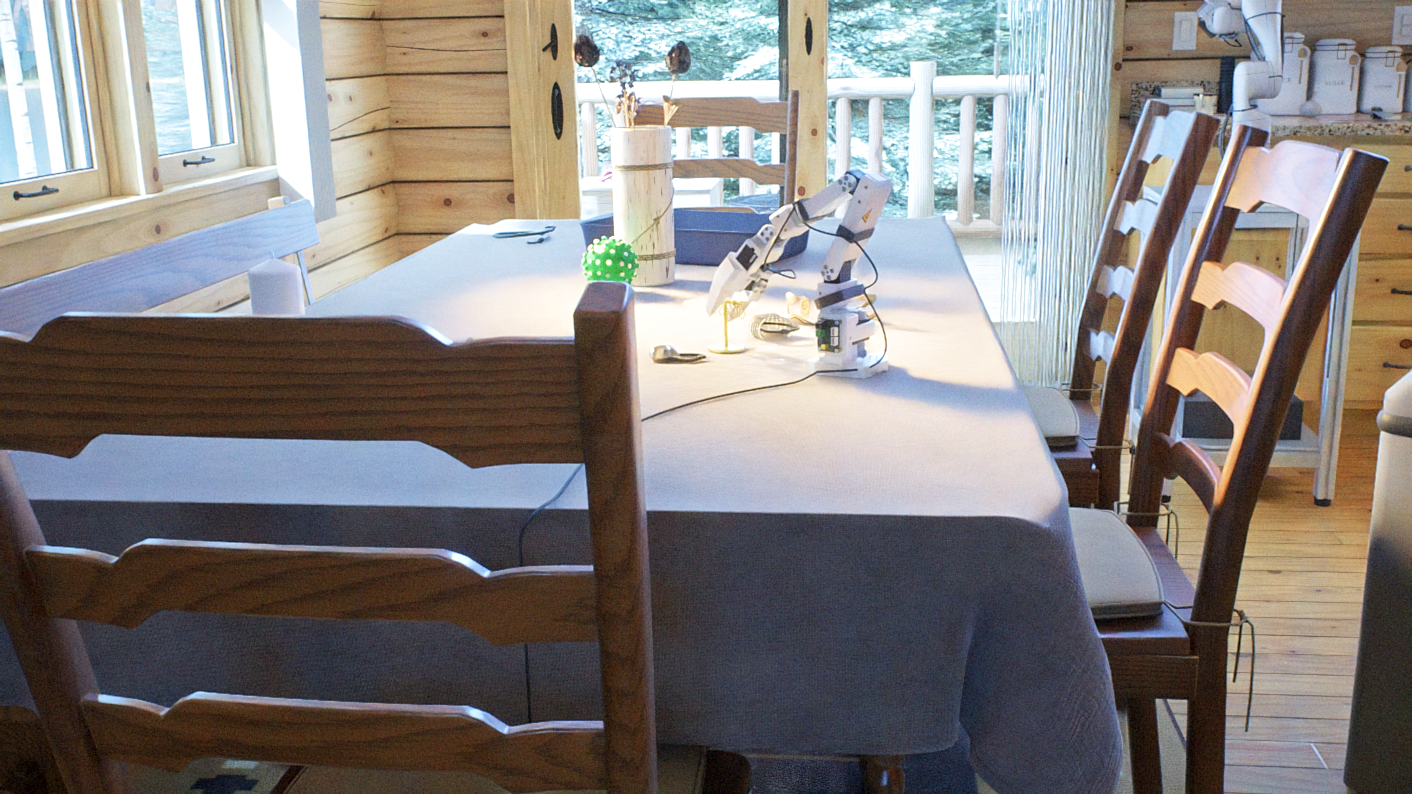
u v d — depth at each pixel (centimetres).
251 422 81.1
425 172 478.1
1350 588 301.6
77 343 80.3
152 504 130.9
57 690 95.7
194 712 94.4
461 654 132.3
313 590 87.3
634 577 84.2
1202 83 438.3
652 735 93.0
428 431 80.3
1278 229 393.0
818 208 177.4
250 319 77.4
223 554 86.9
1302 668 264.7
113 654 136.7
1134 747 211.9
